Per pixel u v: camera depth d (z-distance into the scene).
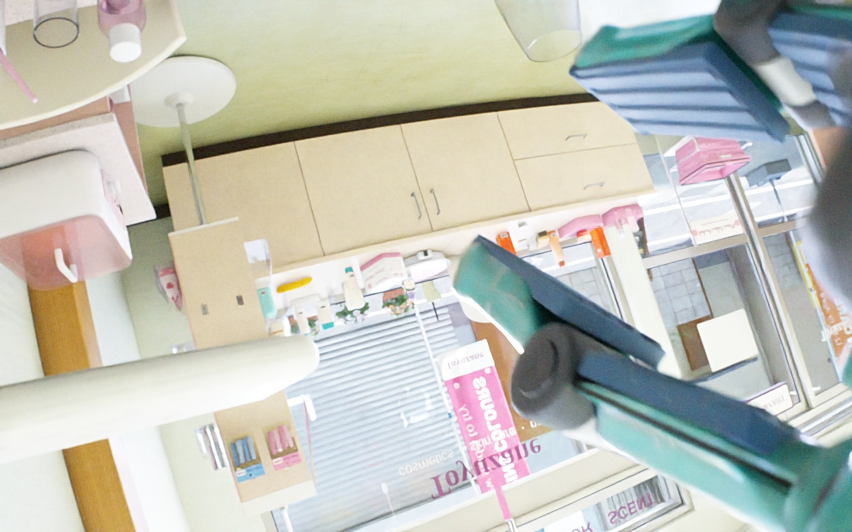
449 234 2.456
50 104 0.588
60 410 0.180
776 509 0.060
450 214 2.493
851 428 3.920
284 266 2.174
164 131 1.966
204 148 2.177
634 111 0.123
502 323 0.105
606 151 2.869
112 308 2.015
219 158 2.157
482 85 2.532
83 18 0.591
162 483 2.065
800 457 0.060
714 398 0.063
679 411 0.066
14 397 0.169
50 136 0.797
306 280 2.319
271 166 2.234
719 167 3.504
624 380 0.075
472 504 2.848
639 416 0.071
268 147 2.240
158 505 1.881
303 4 1.629
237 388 0.239
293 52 1.841
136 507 1.203
